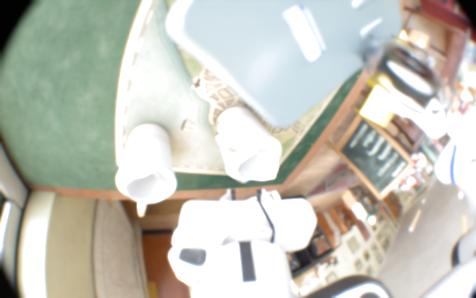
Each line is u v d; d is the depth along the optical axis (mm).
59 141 140
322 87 105
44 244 108
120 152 215
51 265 103
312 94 107
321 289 93
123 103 166
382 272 3495
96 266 304
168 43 139
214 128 161
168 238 1759
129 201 1207
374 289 70
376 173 1140
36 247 87
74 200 286
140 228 1588
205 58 68
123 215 933
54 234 154
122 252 746
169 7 107
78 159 181
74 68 97
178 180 317
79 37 75
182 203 1510
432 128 251
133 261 975
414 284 1447
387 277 2881
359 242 4607
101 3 63
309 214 207
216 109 232
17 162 85
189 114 222
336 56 86
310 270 1553
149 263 1415
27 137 90
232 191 288
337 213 4846
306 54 81
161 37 130
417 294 1067
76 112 134
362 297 68
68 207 245
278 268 124
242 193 453
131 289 638
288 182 508
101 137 181
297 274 1450
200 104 217
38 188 152
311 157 444
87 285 212
